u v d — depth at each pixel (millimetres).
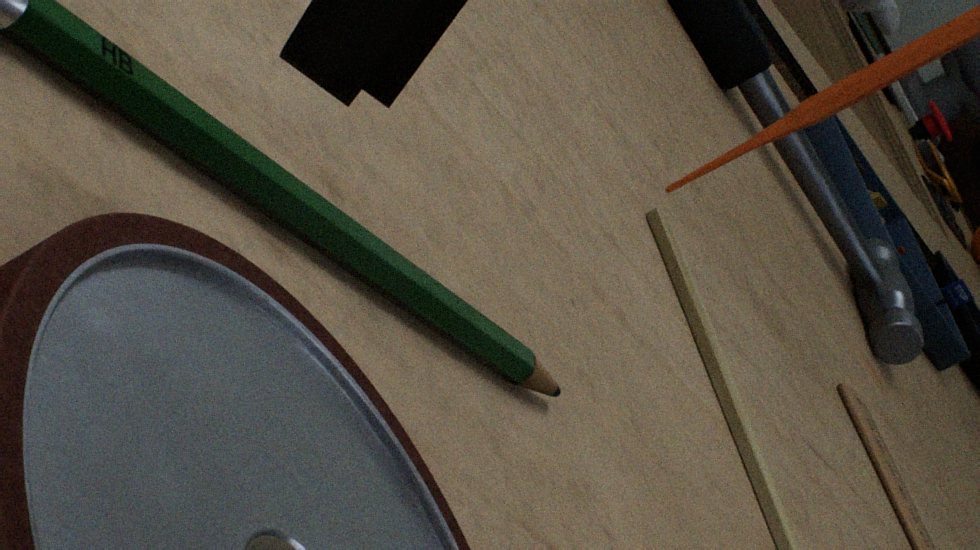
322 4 95
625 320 422
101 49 220
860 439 657
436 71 380
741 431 464
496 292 341
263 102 280
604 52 572
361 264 272
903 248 995
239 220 249
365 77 97
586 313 393
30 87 213
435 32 94
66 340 174
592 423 356
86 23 218
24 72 214
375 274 275
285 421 209
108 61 220
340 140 303
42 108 213
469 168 366
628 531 342
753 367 538
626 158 519
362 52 96
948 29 519
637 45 639
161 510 174
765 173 784
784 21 1295
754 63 775
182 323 197
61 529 158
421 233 318
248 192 248
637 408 393
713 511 409
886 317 809
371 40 95
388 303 286
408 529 225
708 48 774
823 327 712
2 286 169
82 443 167
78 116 221
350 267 272
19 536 148
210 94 262
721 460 441
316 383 222
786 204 797
